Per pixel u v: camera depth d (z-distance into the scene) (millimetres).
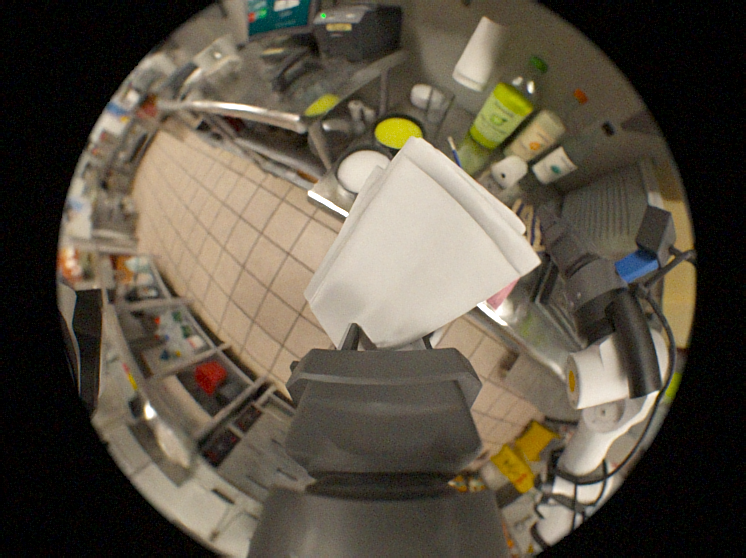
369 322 151
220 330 1132
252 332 1131
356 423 56
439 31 155
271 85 209
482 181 368
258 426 664
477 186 77
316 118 266
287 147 608
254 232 1130
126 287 638
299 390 82
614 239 153
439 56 237
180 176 1130
